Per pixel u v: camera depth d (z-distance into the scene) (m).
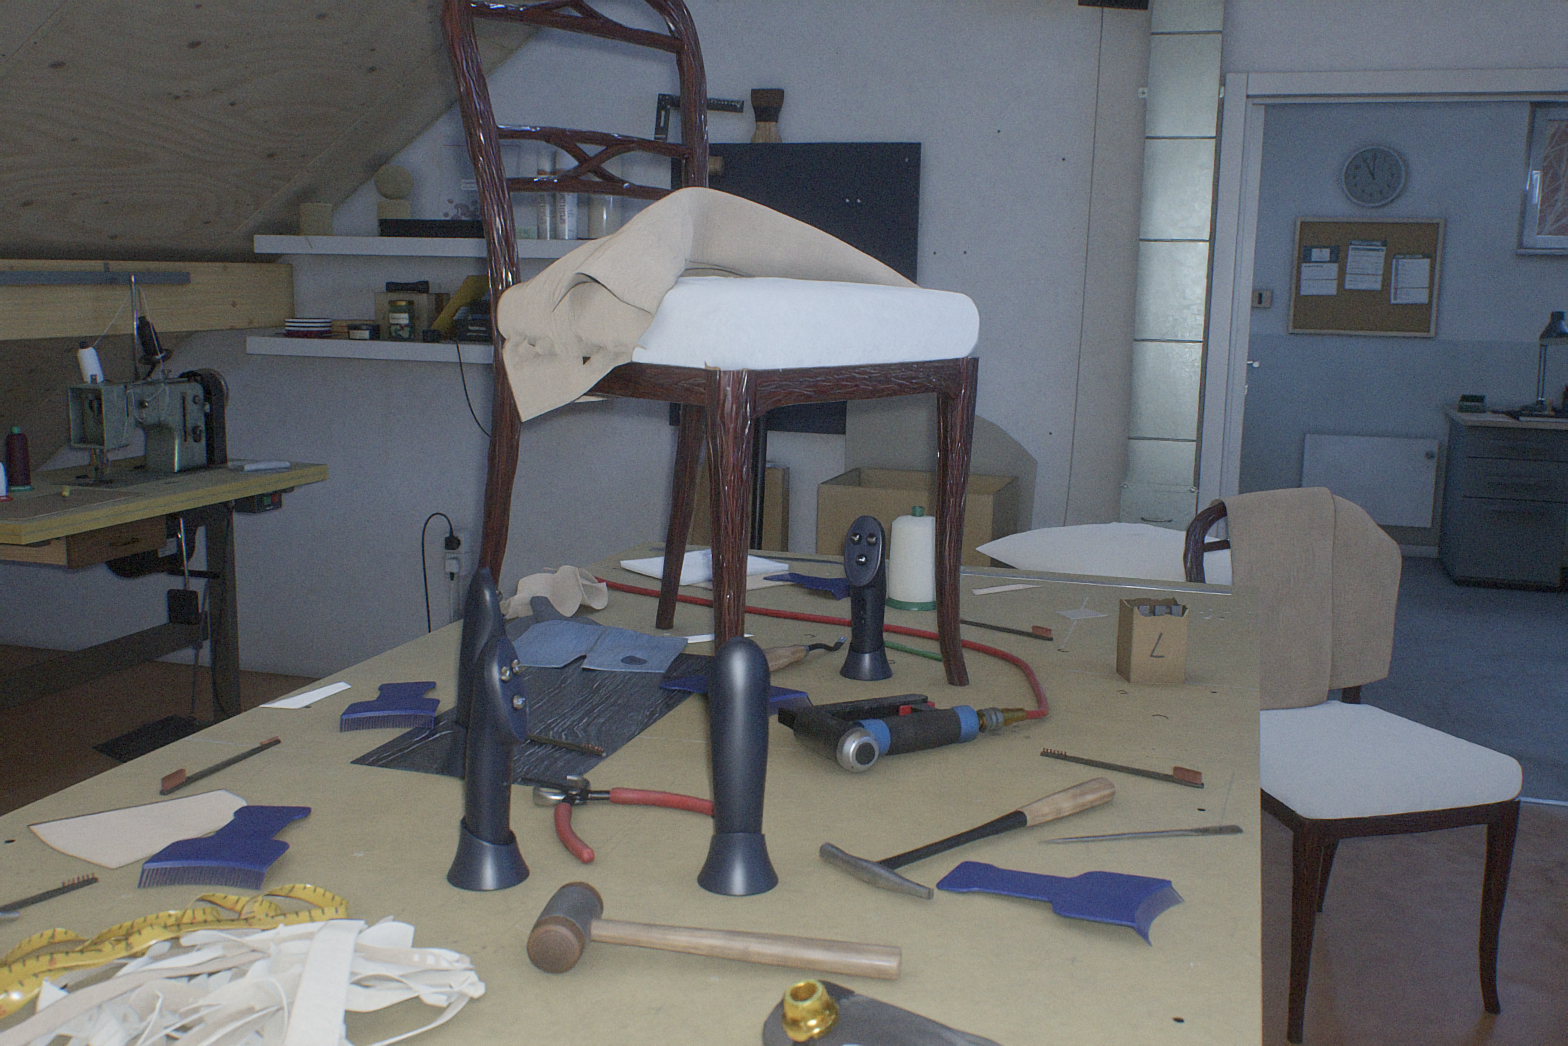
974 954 1.144
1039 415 4.065
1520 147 6.988
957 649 1.881
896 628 2.150
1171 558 3.311
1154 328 3.858
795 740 1.655
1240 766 1.598
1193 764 1.601
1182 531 3.548
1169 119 3.770
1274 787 2.688
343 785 1.484
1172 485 3.900
